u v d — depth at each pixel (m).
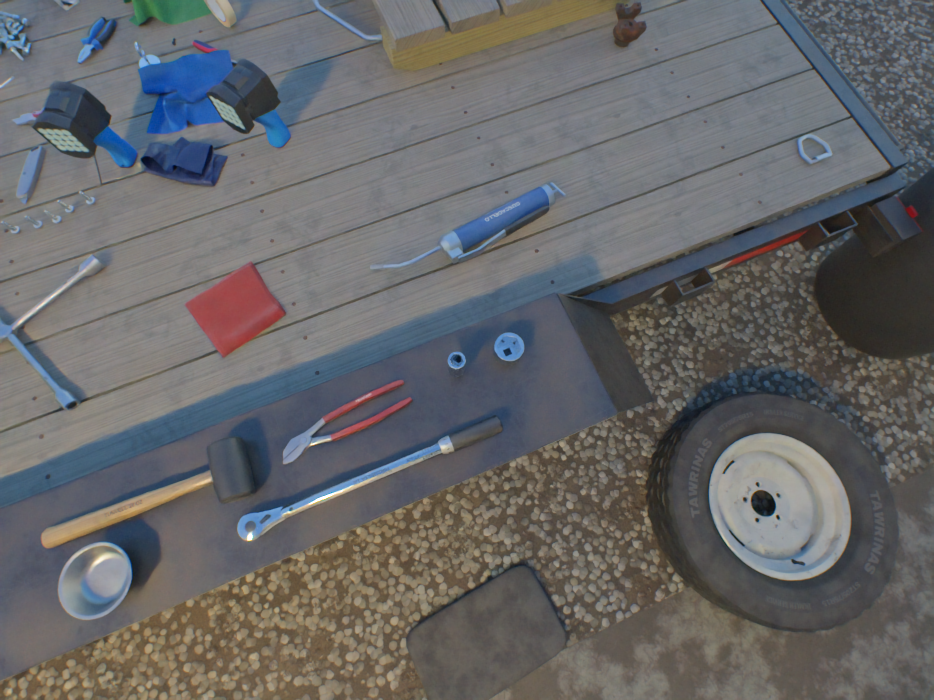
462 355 0.808
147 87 1.319
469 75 1.358
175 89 1.289
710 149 1.297
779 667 1.436
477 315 1.149
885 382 1.696
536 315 0.913
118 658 1.418
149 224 1.207
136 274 1.167
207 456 0.830
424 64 1.349
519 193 1.248
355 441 0.841
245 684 1.403
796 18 1.468
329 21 1.408
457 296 1.163
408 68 1.340
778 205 1.250
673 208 1.242
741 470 1.476
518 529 1.537
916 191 1.378
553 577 1.498
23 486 1.022
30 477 1.028
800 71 1.380
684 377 1.690
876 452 1.625
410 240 1.204
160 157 1.222
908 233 1.291
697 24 1.425
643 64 1.378
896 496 1.584
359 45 1.384
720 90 1.355
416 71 1.359
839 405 1.670
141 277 1.165
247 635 1.440
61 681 1.399
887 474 1.604
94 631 0.750
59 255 1.178
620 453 1.611
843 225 1.318
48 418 1.064
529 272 1.184
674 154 1.290
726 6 1.447
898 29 2.174
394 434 0.845
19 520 0.795
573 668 1.428
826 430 1.439
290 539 0.793
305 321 1.139
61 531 0.767
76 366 1.099
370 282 1.169
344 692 1.401
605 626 1.461
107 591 0.755
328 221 1.216
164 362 1.104
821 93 1.357
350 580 1.487
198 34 1.386
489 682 1.385
